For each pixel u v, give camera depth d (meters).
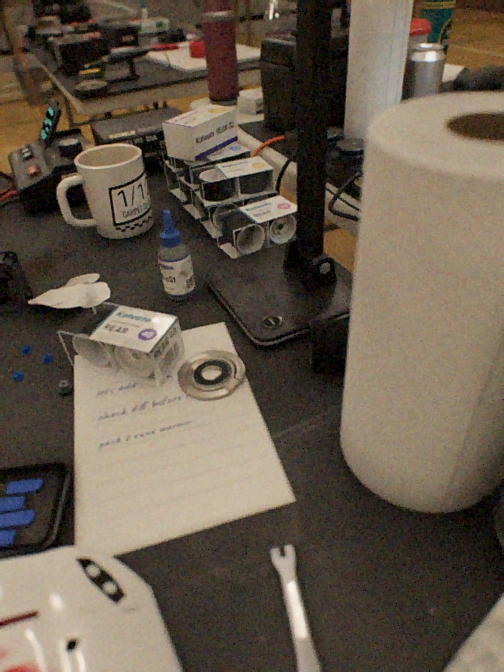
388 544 0.304
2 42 7.125
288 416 0.389
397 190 0.204
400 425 0.276
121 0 11.018
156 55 1.554
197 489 0.342
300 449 0.364
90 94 1.241
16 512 0.331
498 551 0.289
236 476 0.348
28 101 4.311
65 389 0.420
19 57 4.517
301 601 0.278
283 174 0.760
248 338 0.466
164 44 1.716
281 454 0.361
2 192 0.775
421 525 0.313
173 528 0.321
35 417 0.405
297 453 0.361
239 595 0.286
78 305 0.508
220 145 0.659
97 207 0.607
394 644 0.262
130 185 0.595
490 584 0.283
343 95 0.908
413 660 0.256
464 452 0.275
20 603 0.250
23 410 0.412
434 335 0.228
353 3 0.724
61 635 0.244
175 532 0.319
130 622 0.262
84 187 0.600
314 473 0.347
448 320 0.220
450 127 0.229
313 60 0.377
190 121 0.623
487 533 0.305
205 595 0.288
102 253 0.611
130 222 0.621
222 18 1.000
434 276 0.211
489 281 0.202
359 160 0.691
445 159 0.188
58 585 0.263
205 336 0.471
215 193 0.596
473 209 0.186
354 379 0.297
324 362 0.410
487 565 0.291
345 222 0.702
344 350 0.402
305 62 0.387
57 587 0.262
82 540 0.318
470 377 0.237
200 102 1.147
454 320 0.219
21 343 0.482
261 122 0.986
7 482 0.353
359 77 0.768
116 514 0.331
